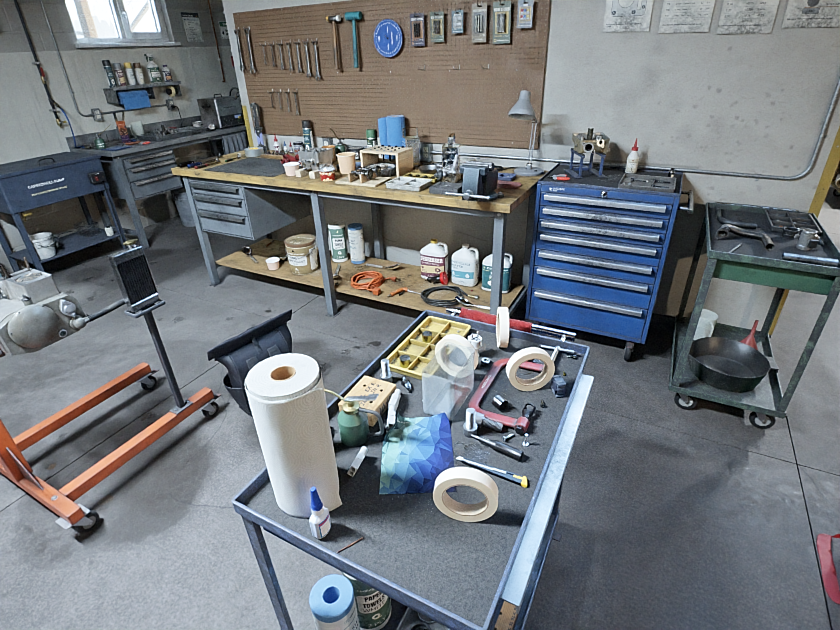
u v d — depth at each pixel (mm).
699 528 1664
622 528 1679
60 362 2732
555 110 2571
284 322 2323
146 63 4580
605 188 2190
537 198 2364
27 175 3431
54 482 1939
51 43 3846
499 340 1261
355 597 1200
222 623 1433
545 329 1349
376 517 841
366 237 3599
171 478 1946
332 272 3306
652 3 2156
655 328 2849
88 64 4126
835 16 1885
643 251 2205
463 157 2944
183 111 5040
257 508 865
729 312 2616
